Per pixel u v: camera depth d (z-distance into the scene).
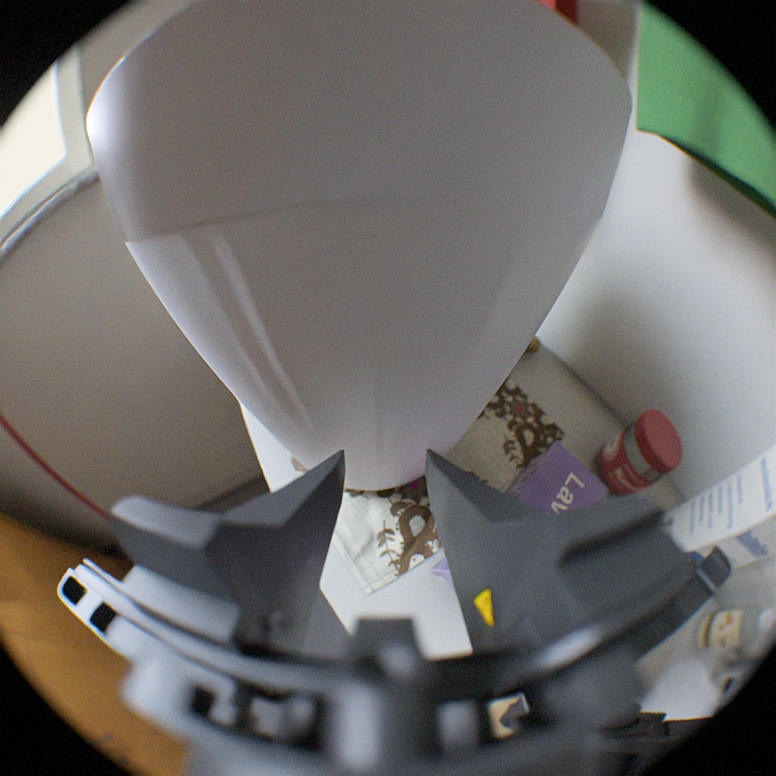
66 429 0.382
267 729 0.360
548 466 0.172
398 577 0.187
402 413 0.103
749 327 0.086
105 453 0.526
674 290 0.162
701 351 0.152
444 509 0.080
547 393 0.309
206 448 0.821
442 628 0.157
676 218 0.121
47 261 0.178
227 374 0.094
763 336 0.070
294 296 0.053
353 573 0.188
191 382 0.626
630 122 0.097
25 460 0.269
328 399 0.090
